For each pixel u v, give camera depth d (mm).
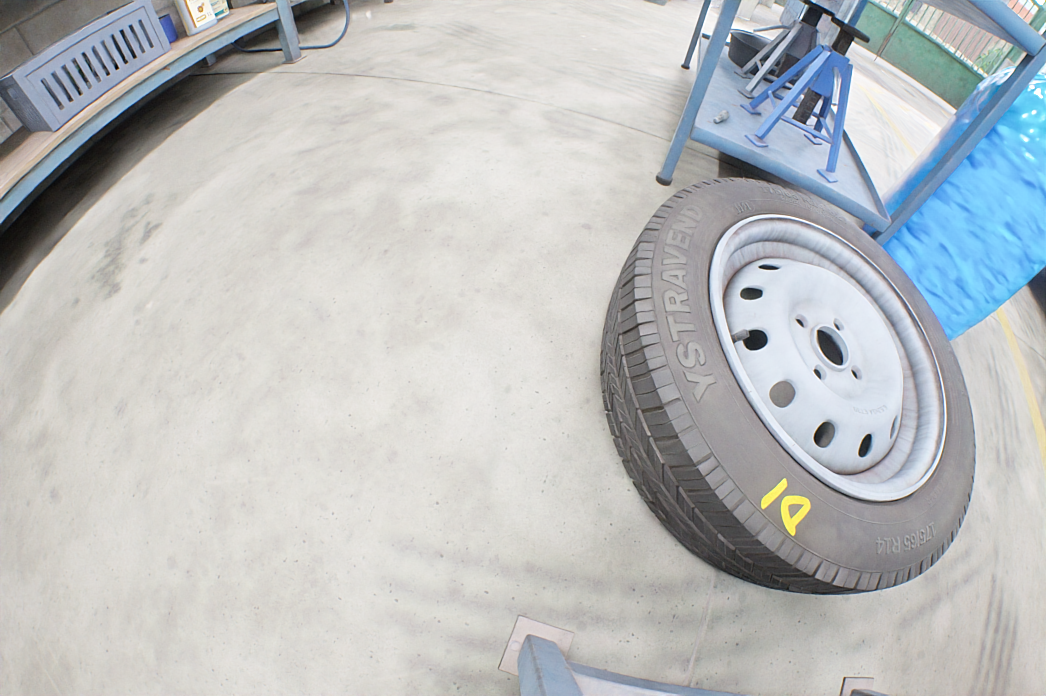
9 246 506
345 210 600
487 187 652
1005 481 441
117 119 798
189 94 887
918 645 308
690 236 385
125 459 349
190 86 926
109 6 555
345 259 546
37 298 443
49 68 328
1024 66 218
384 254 557
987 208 390
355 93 832
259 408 418
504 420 448
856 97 1505
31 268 479
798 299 411
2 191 319
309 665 285
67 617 223
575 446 440
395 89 845
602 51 1107
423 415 441
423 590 345
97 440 350
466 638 325
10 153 383
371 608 328
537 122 787
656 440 321
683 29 1482
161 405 396
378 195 624
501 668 308
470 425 441
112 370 406
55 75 426
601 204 656
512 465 422
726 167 784
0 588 196
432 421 438
